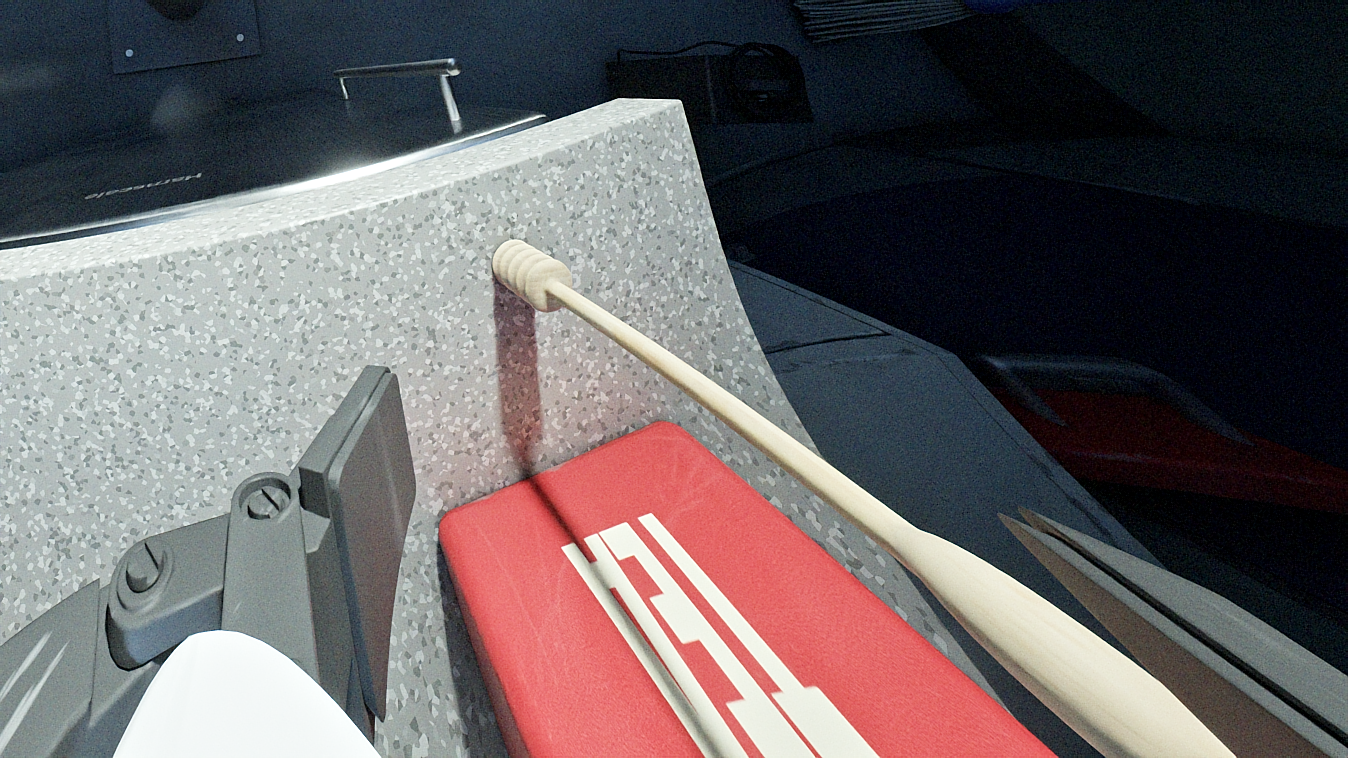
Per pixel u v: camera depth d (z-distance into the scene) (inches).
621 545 4.53
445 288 6.14
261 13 43.29
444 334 5.99
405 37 42.83
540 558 4.59
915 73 41.97
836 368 14.05
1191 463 16.99
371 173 8.94
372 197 6.69
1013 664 2.18
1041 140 36.64
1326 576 16.08
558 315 6.01
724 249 29.51
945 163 34.26
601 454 5.39
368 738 1.97
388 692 4.99
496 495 5.33
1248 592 15.52
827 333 15.01
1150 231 27.49
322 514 2.28
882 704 3.82
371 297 6.13
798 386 13.90
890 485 13.45
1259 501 16.86
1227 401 19.76
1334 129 34.36
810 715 3.77
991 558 13.25
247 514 2.25
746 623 4.06
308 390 5.84
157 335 6.01
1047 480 13.70
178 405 5.78
